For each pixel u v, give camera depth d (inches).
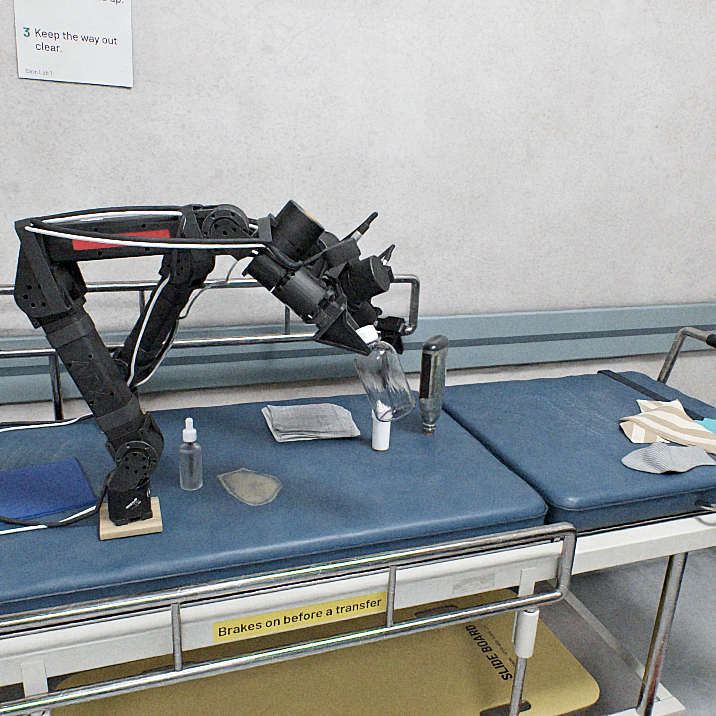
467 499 45.22
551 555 45.00
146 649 36.82
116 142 55.89
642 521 49.25
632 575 89.52
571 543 43.51
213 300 62.51
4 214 54.79
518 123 67.11
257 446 51.31
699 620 81.53
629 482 48.72
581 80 67.93
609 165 71.99
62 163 55.05
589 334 76.80
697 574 90.33
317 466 48.70
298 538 40.18
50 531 39.53
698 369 85.27
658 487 48.50
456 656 62.96
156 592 35.09
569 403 62.59
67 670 35.64
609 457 52.21
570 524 43.28
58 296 34.54
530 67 65.74
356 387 70.12
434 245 68.14
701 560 93.44
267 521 41.62
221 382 64.25
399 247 66.96
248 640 63.72
